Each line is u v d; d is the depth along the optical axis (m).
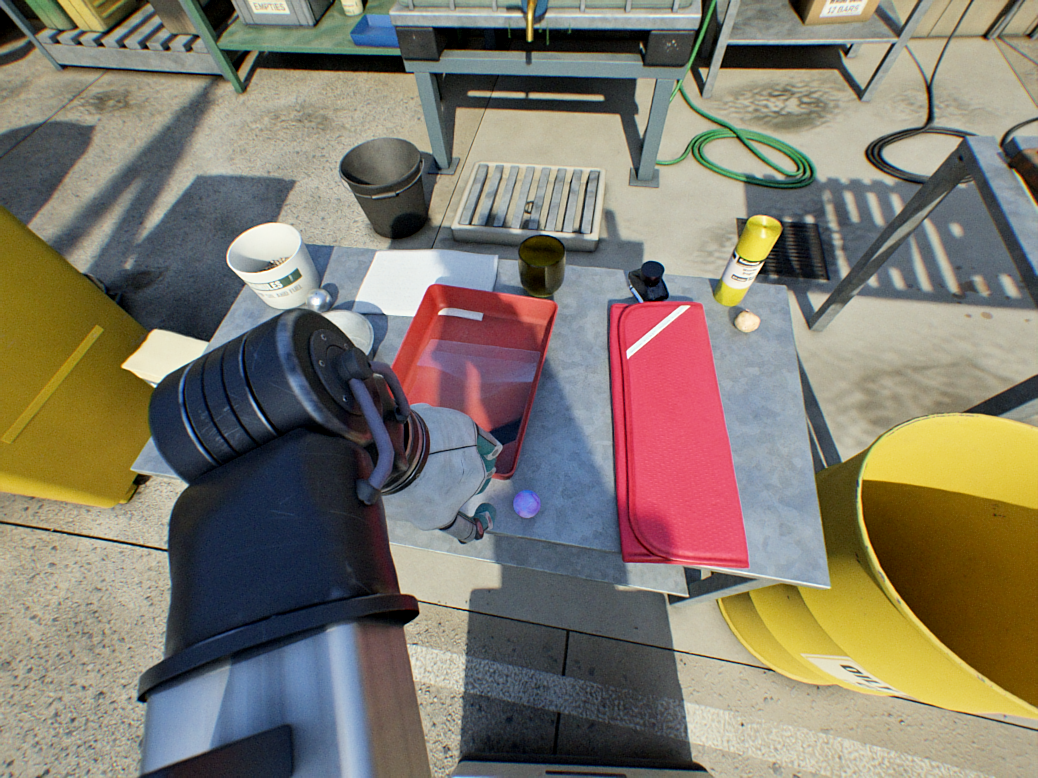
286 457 0.154
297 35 2.245
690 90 2.203
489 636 1.082
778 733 0.962
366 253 0.870
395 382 0.226
